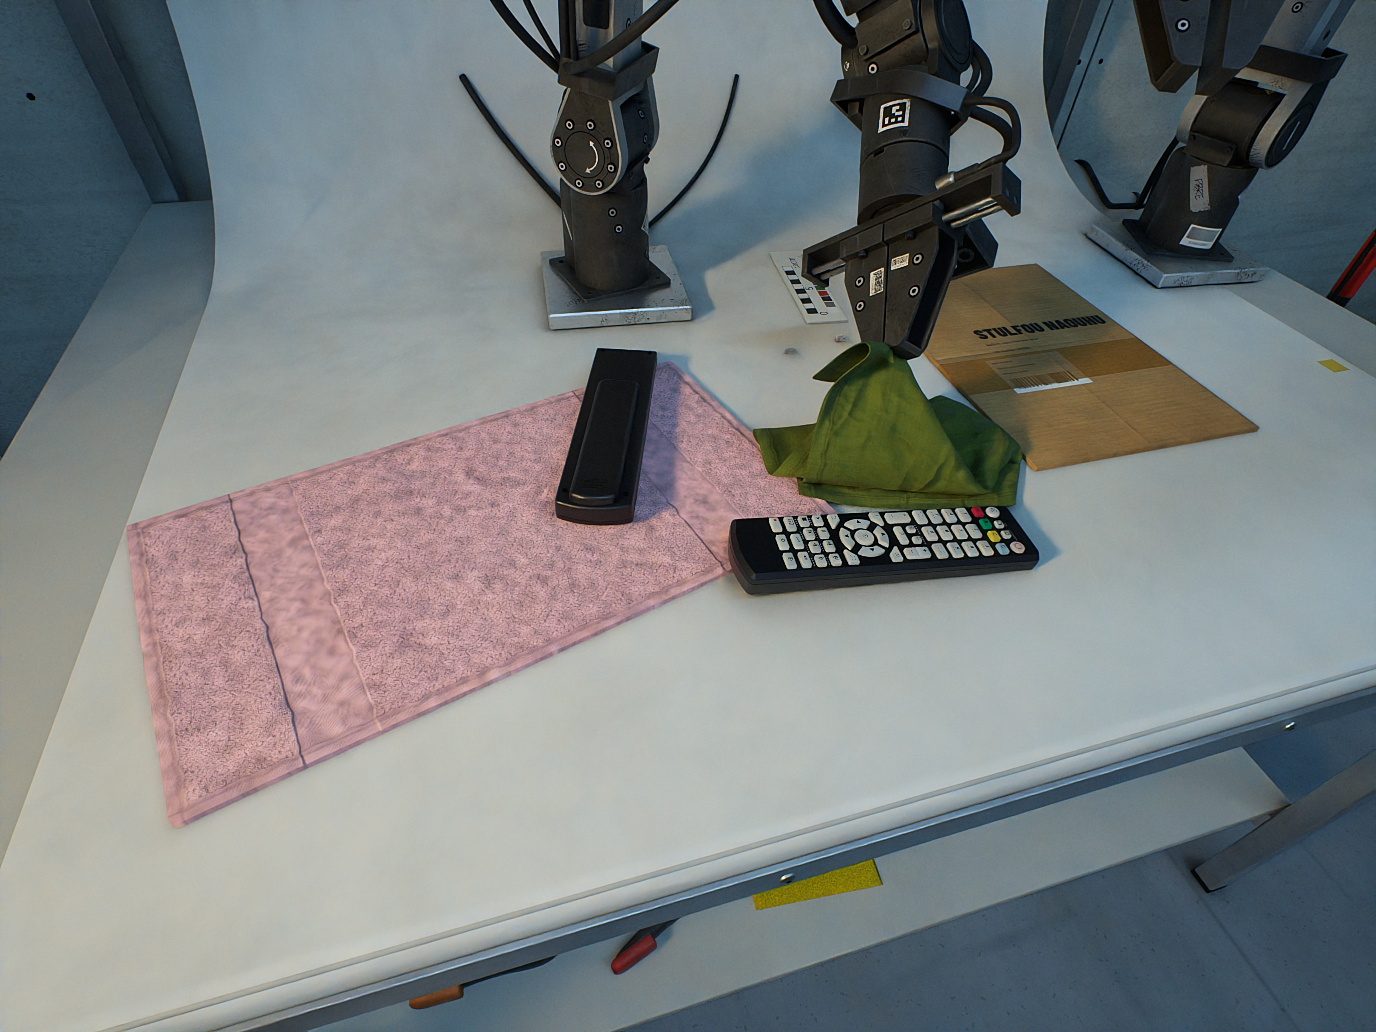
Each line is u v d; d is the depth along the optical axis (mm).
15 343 928
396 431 533
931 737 372
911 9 454
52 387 558
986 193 433
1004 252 796
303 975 289
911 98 456
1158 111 1158
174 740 350
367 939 297
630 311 642
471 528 459
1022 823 850
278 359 594
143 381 568
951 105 451
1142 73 1104
